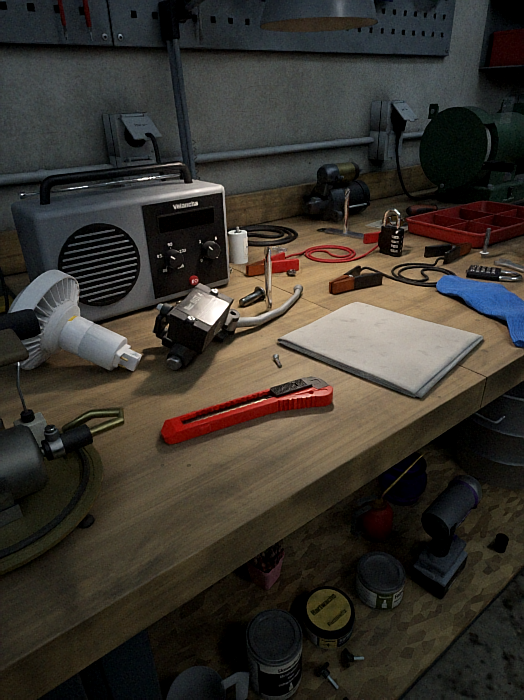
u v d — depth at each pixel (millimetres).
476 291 651
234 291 721
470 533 1178
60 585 292
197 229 666
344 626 929
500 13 1355
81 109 805
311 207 1055
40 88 759
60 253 560
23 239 593
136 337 591
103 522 335
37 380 507
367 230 1015
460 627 974
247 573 1096
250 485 362
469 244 845
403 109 1155
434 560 1012
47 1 714
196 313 503
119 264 612
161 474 376
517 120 1163
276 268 784
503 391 529
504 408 1192
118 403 465
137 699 410
